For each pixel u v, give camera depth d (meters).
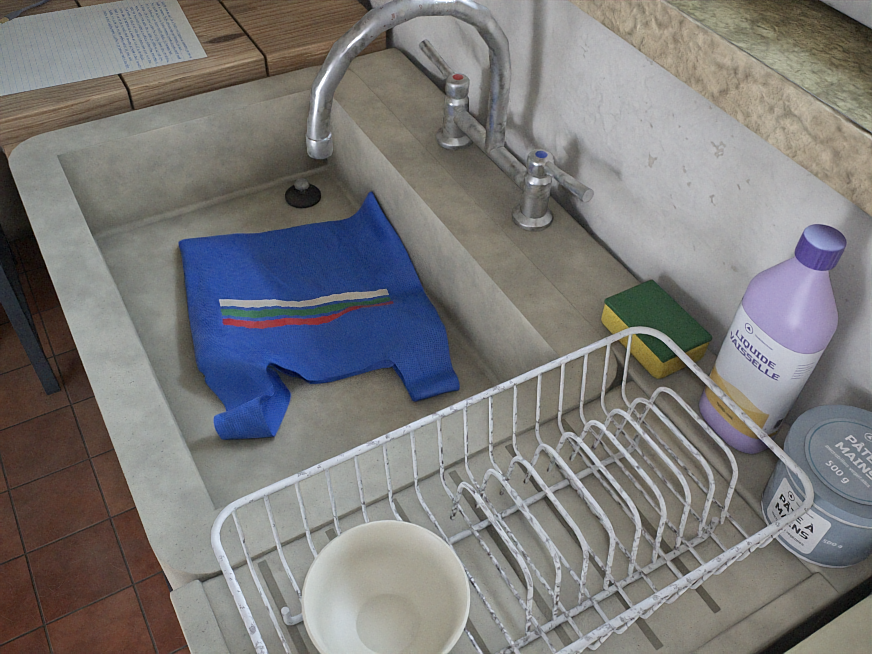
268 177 1.214
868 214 0.651
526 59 0.980
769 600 0.671
